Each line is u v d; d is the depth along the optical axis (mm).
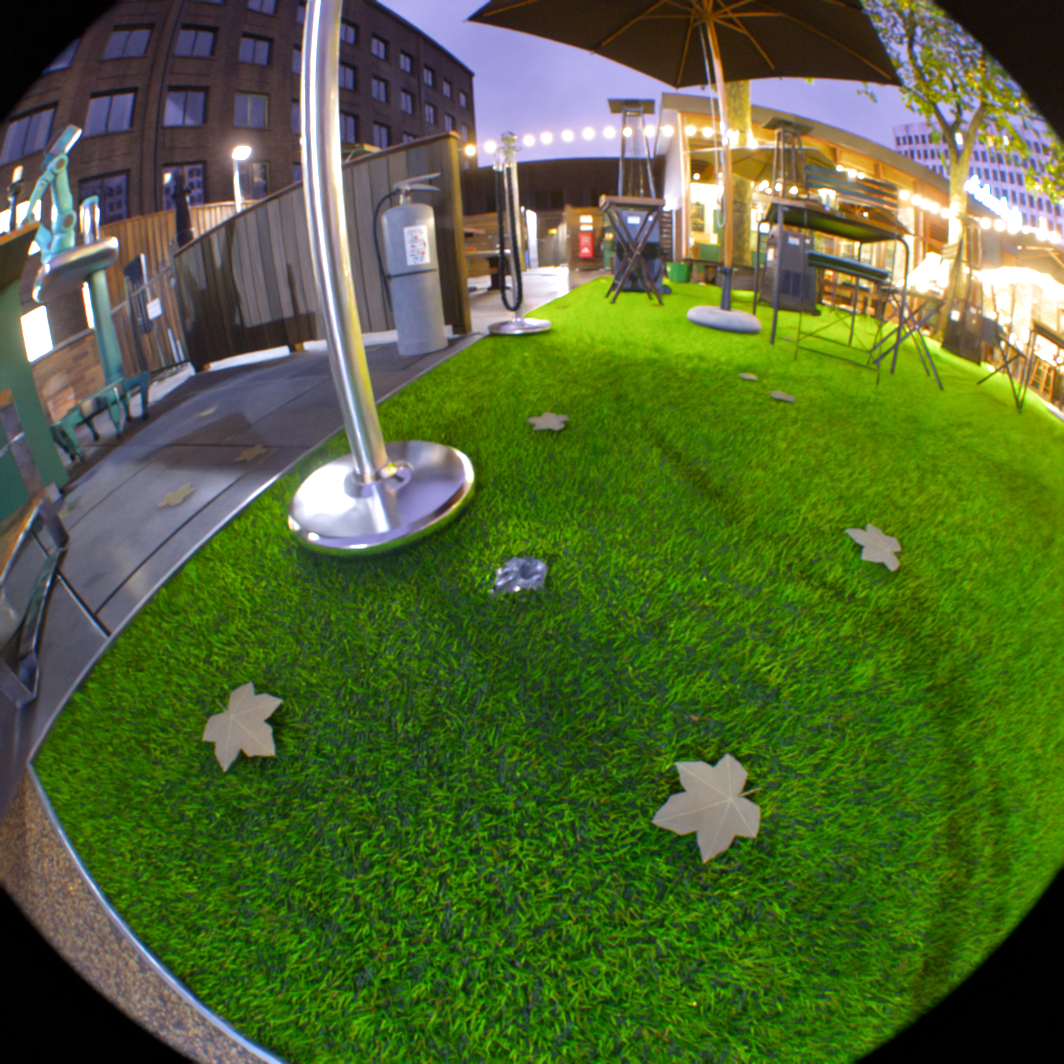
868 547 449
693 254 6454
